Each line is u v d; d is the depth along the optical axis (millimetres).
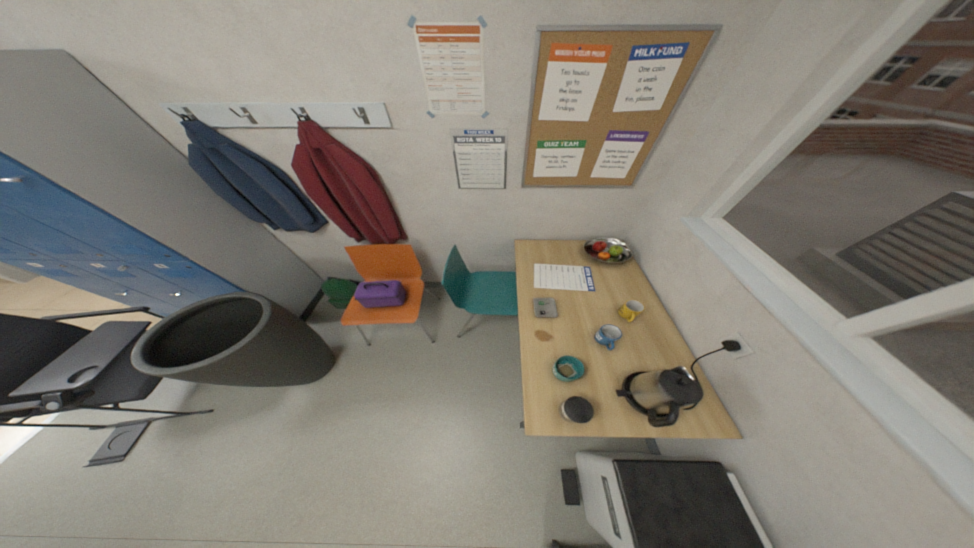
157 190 1065
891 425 496
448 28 780
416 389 1534
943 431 483
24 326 1154
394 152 1132
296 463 1266
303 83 911
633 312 1071
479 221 1493
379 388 1539
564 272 1366
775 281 782
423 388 1538
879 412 513
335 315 1950
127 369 1224
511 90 920
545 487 1196
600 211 1411
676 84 887
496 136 1056
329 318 1929
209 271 1263
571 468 1249
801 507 655
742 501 755
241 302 1252
